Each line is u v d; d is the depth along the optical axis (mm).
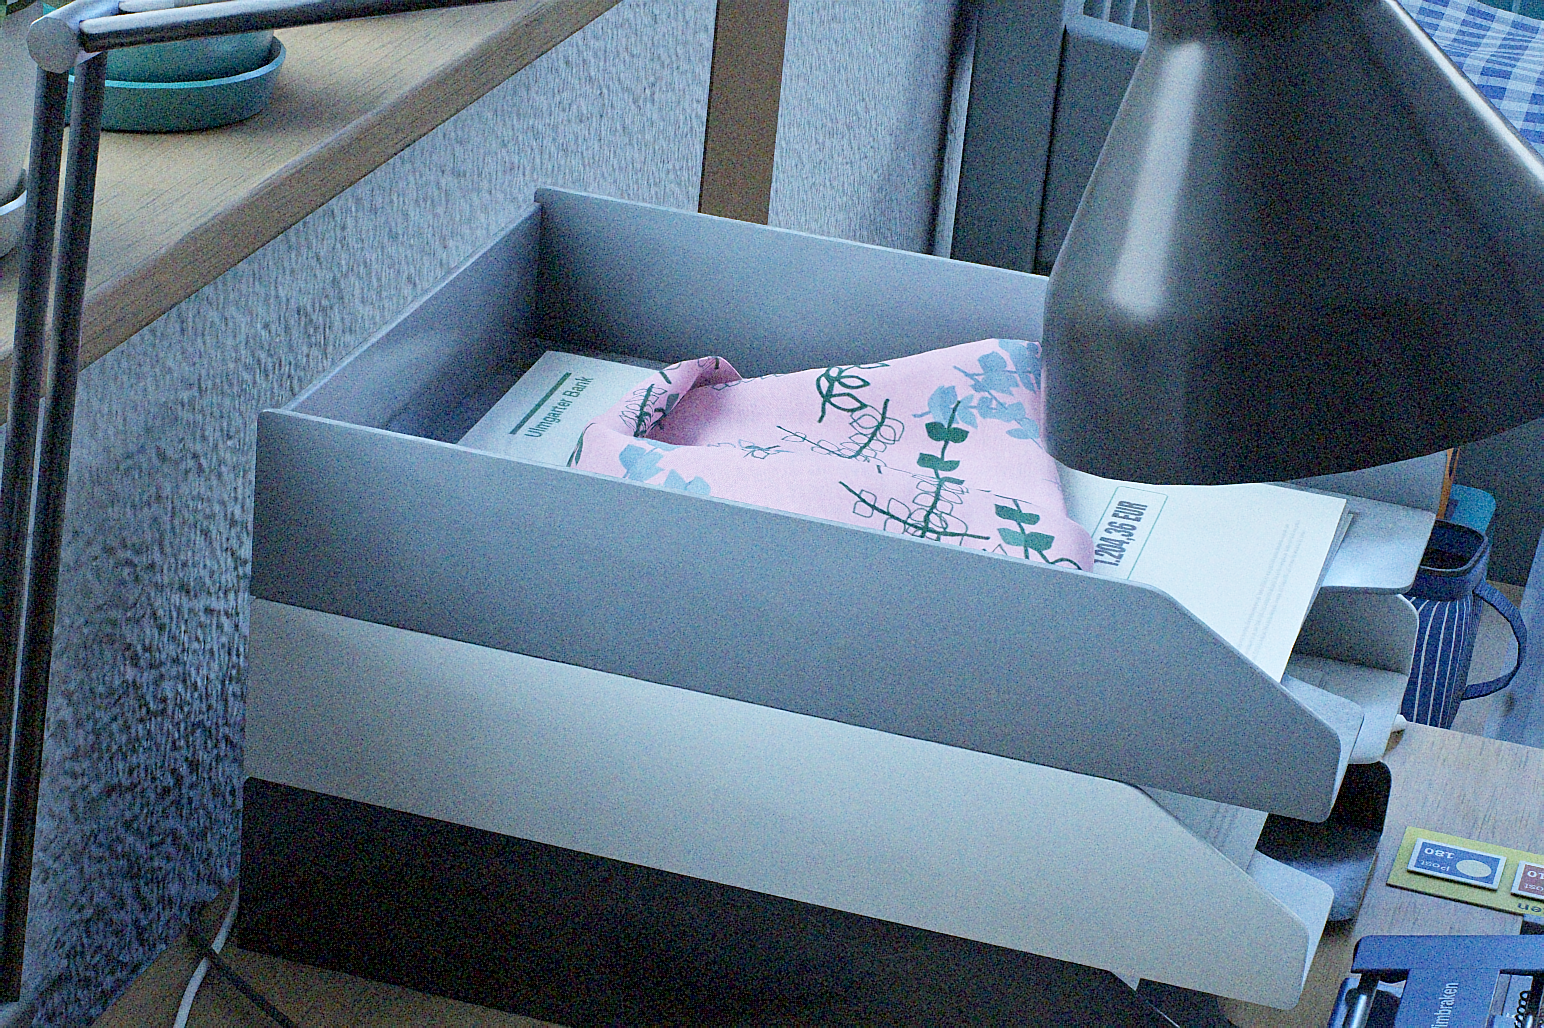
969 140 2392
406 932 1211
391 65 1369
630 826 1173
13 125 1113
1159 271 831
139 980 1209
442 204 1506
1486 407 817
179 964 1220
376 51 1385
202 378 1300
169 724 1333
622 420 1256
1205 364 822
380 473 1153
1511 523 2393
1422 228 817
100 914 1306
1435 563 2120
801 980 1174
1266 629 1212
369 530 1162
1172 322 826
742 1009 1185
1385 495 1329
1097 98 2364
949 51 2381
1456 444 816
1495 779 1443
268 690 1193
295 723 1195
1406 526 1310
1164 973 1137
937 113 2383
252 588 1181
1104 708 1111
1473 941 1192
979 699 1122
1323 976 1285
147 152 1247
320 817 1205
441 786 1187
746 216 1967
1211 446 824
